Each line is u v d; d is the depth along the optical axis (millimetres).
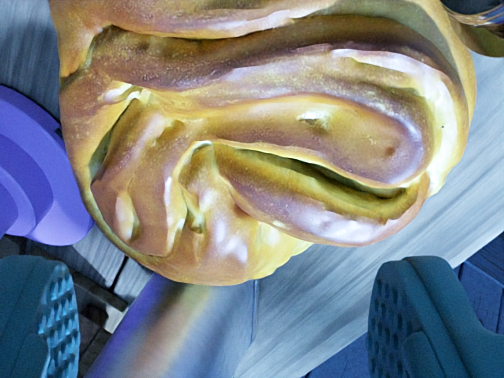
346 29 151
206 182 184
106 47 165
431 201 217
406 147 158
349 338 291
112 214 210
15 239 348
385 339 99
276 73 154
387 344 99
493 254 1222
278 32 153
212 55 157
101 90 176
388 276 100
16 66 255
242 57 154
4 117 264
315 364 319
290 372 334
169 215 196
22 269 90
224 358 266
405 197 175
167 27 155
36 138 265
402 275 94
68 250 341
